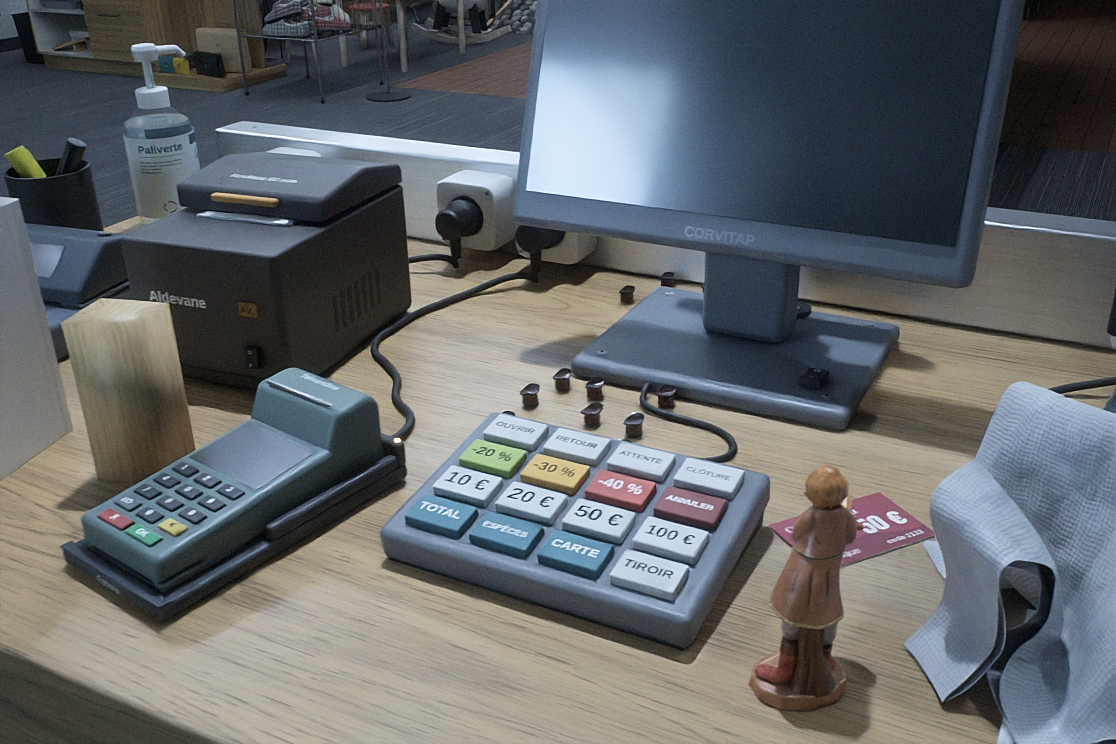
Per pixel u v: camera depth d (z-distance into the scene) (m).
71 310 0.932
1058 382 0.851
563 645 0.584
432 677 0.563
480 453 0.691
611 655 0.576
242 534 0.645
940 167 0.728
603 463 0.684
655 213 0.821
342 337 0.897
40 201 1.072
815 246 0.771
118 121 5.888
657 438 0.783
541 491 0.655
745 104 0.782
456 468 0.680
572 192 0.848
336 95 6.391
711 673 0.562
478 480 0.668
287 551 0.666
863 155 0.749
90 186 1.104
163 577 0.608
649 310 0.955
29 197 1.070
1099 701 0.501
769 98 0.774
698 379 0.831
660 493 0.654
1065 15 8.643
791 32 0.763
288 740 0.525
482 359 0.909
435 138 5.414
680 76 0.801
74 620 0.610
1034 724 0.516
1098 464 0.549
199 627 0.603
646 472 0.664
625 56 0.819
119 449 0.730
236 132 1.246
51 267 0.946
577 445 0.691
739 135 0.786
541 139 0.855
